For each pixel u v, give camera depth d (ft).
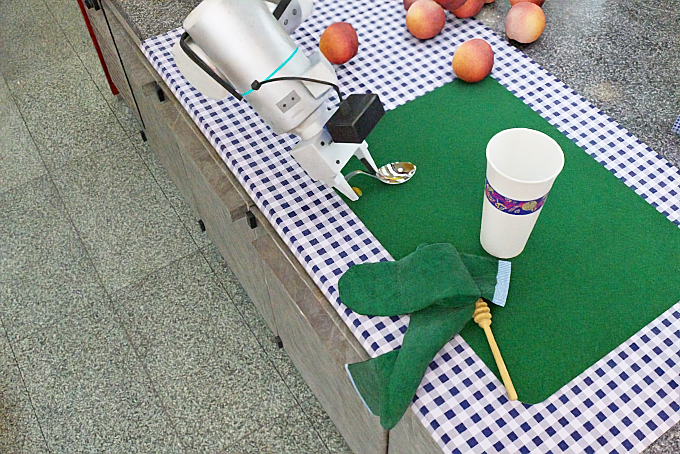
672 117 3.398
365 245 2.948
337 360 3.416
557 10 4.026
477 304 2.639
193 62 2.871
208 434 5.355
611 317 2.661
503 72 3.663
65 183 7.180
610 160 3.217
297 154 2.904
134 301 6.188
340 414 4.628
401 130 3.387
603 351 2.568
